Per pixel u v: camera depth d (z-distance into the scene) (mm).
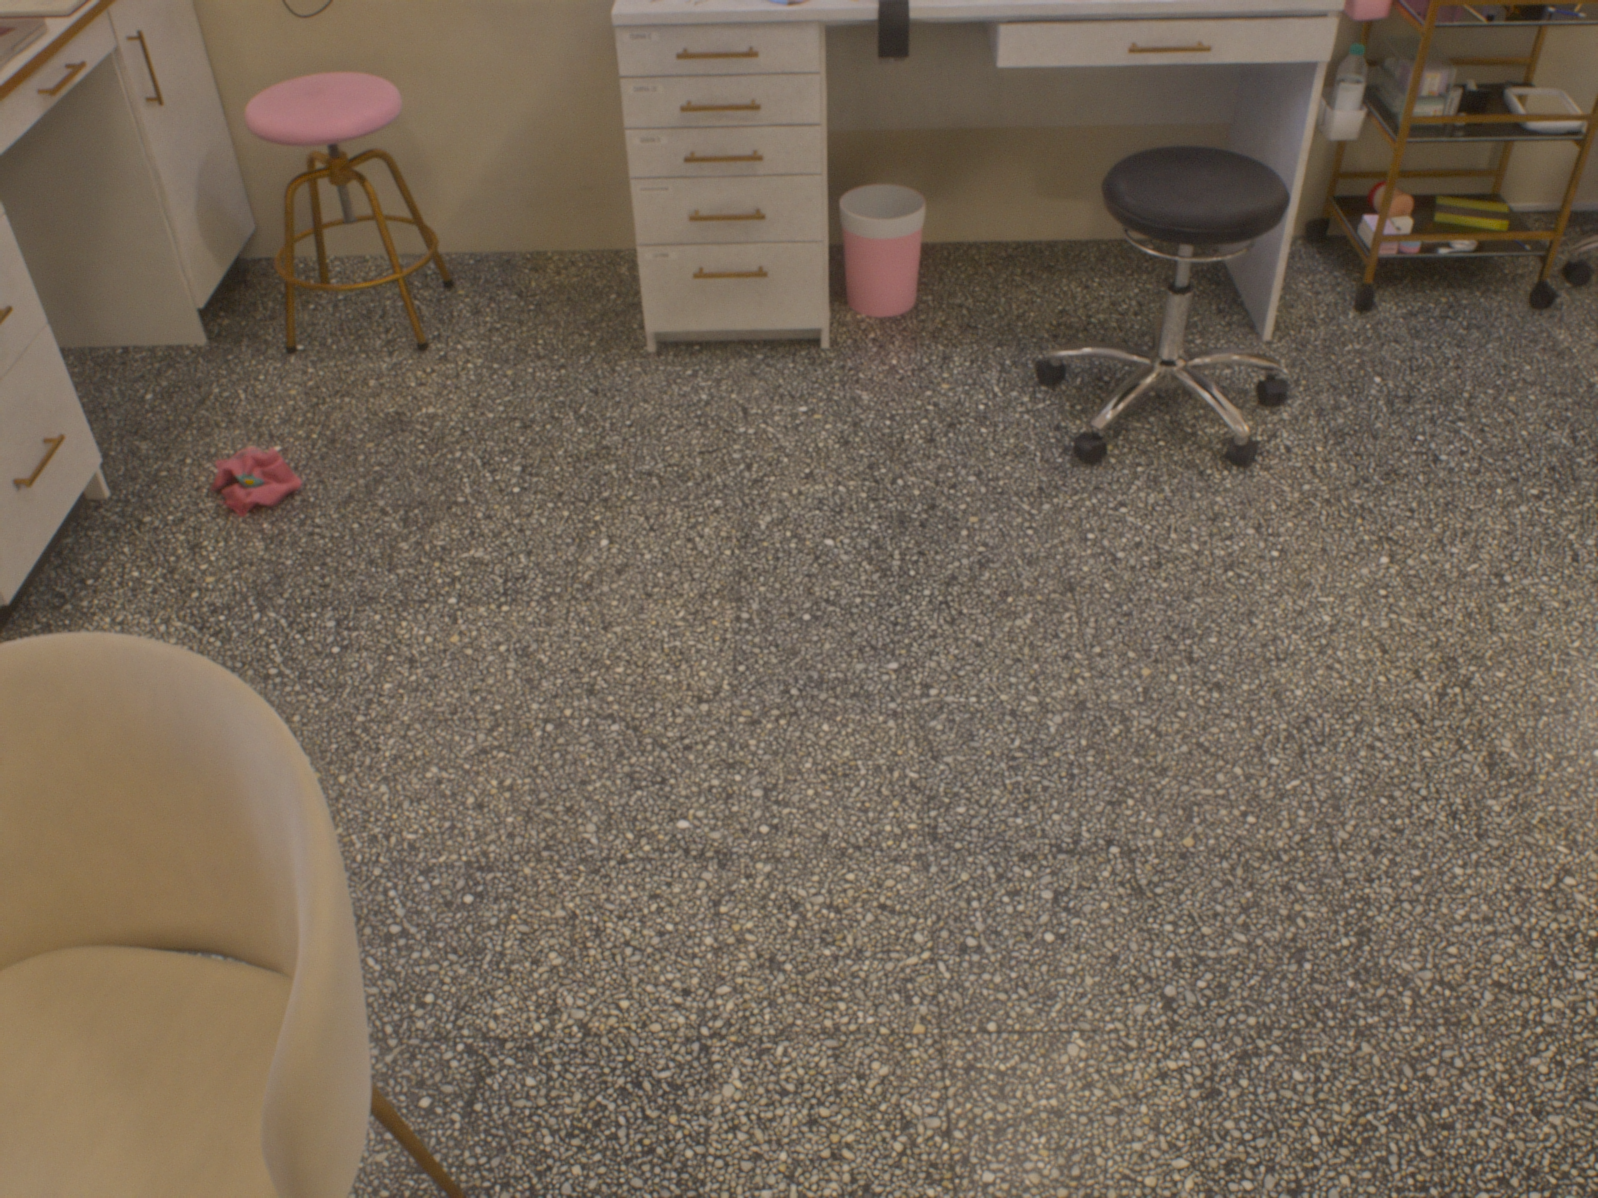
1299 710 2342
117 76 2951
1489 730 2297
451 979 1982
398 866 2138
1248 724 2321
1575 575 2588
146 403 3157
